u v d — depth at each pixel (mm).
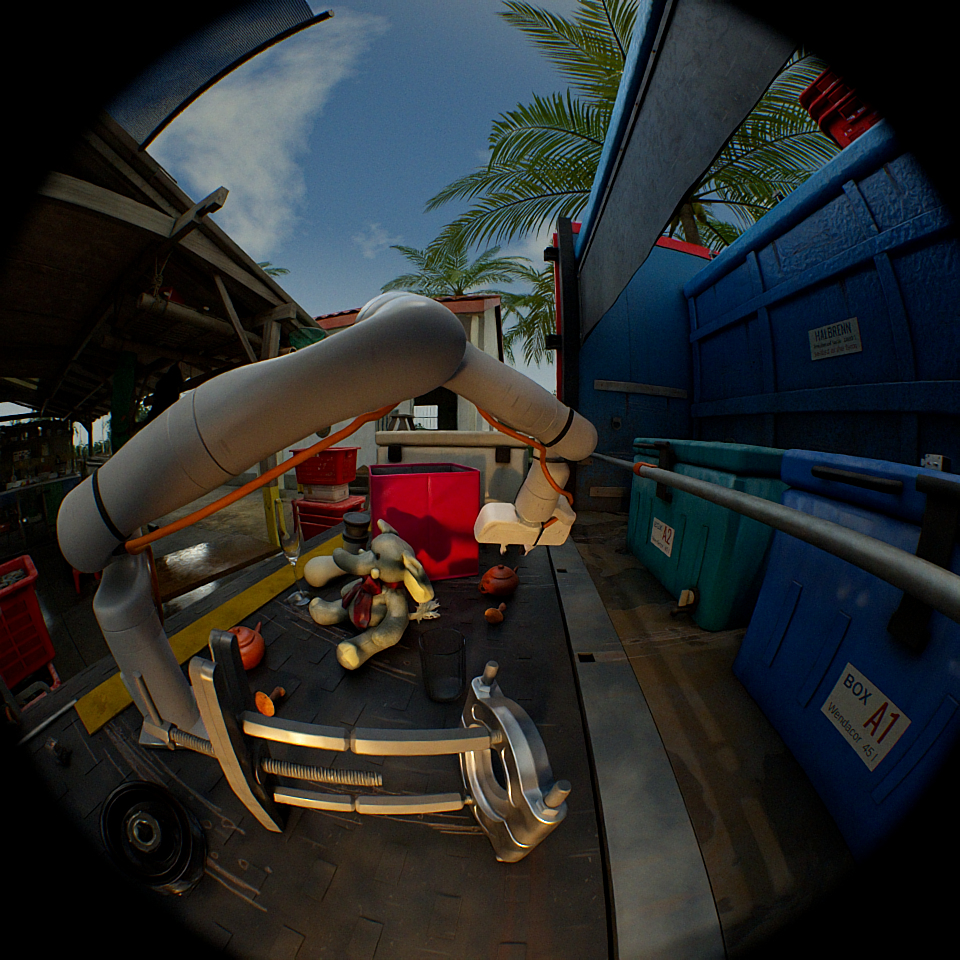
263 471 1721
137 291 904
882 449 324
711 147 179
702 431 1322
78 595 829
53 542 1155
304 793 152
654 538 800
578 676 433
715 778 187
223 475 202
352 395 228
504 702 235
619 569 846
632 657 464
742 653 351
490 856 150
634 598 674
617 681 410
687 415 1418
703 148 197
